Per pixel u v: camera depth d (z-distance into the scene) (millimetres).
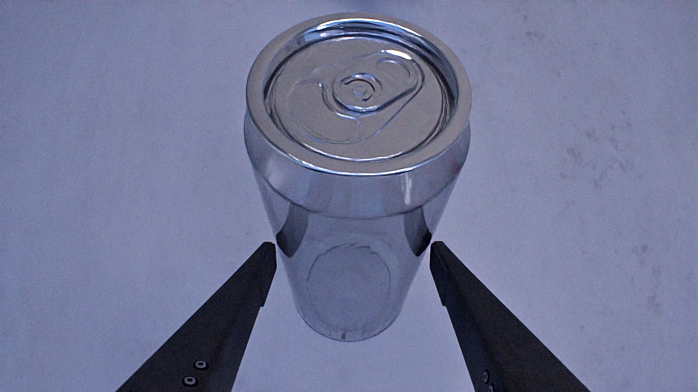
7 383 308
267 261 158
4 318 322
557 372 86
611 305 303
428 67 125
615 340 297
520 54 354
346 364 306
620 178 326
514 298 310
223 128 350
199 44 369
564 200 324
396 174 103
